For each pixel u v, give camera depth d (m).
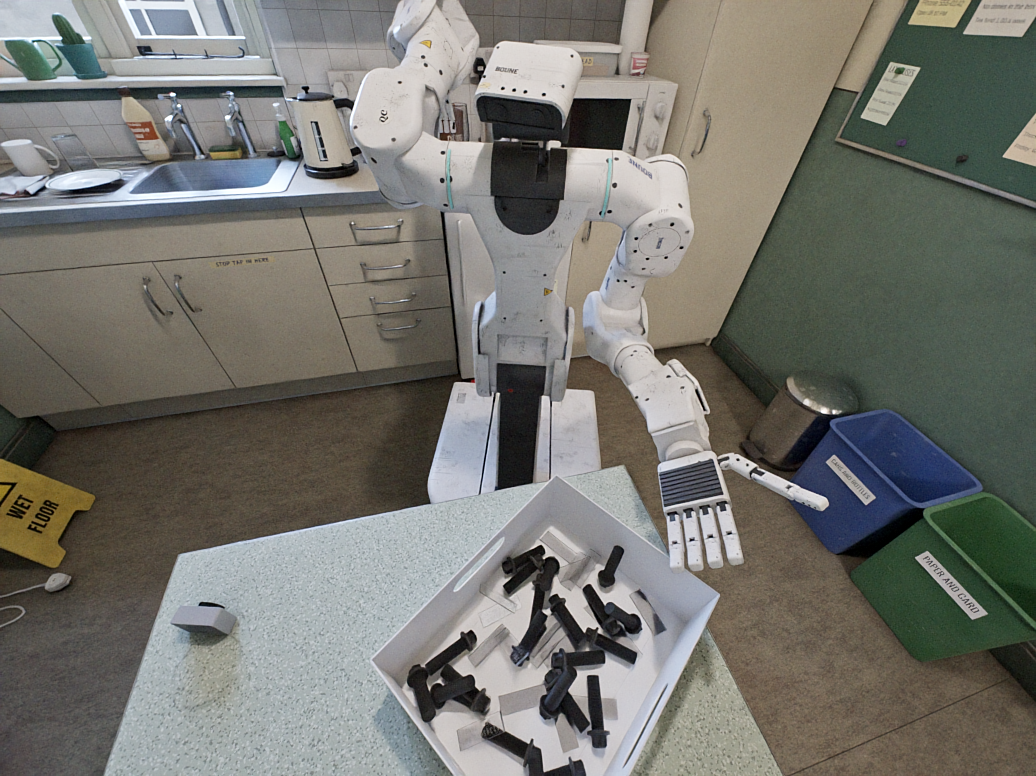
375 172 0.625
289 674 0.496
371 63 1.420
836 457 1.307
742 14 1.170
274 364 1.632
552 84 0.481
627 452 1.691
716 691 0.500
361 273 1.457
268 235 1.290
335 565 0.595
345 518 1.433
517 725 0.467
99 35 1.276
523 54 0.499
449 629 0.537
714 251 1.767
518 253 0.675
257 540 0.617
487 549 0.514
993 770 0.996
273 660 0.506
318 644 0.521
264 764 0.436
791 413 1.486
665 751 0.457
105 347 1.407
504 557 0.591
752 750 0.460
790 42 1.254
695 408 0.578
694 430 0.532
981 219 1.078
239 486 1.508
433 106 0.650
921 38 1.127
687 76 1.332
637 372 0.705
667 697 0.397
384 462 1.610
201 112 1.395
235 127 1.448
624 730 0.467
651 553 0.520
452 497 1.087
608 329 0.831
